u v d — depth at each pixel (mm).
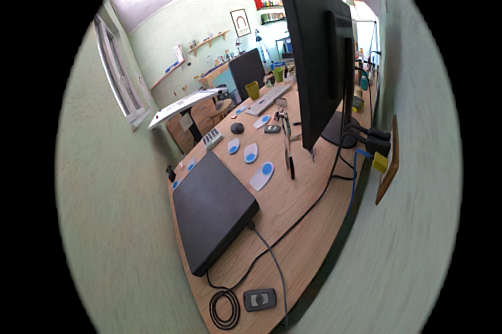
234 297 252
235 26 2383
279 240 303
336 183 333
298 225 311
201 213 369
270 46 3325
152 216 353
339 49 205
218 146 651
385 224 75
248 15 2434
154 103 1721
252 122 671
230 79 2989
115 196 189
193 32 1861
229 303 245
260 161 485
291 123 558
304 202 340
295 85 801
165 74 1703
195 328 193
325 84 247
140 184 367
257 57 1143
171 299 203
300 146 461
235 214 331
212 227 329
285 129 294
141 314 93
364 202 244
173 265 310
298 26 138
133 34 896
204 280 293
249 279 271
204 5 1658
